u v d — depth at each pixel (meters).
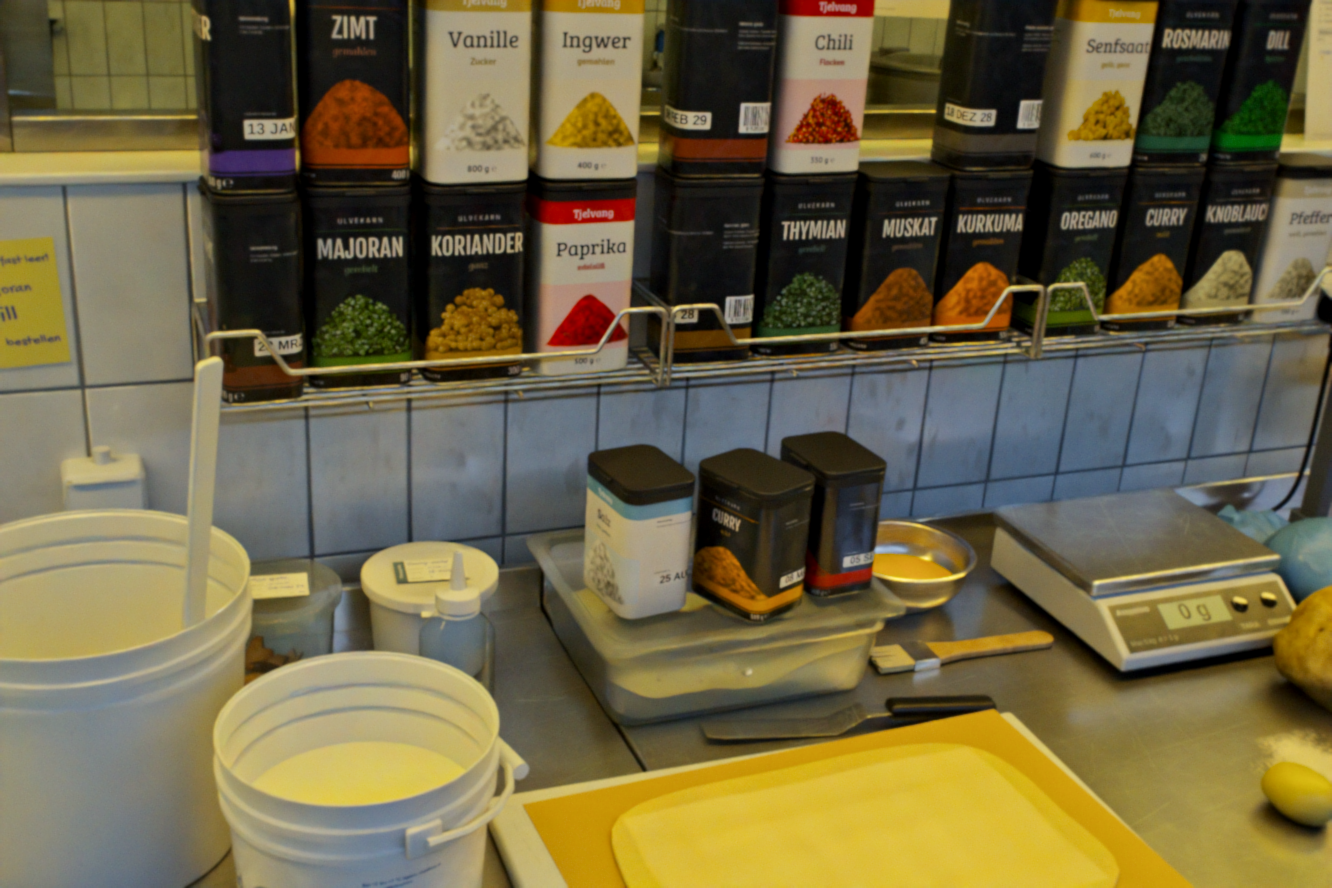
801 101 1.477
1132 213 1.678
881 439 1.784
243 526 1.530
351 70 1.308
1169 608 1.615
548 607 1.653
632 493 1.369
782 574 1.425
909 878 1.209
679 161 1.458
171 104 4.351
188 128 1.447
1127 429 1.922
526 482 1.631
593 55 1.380
